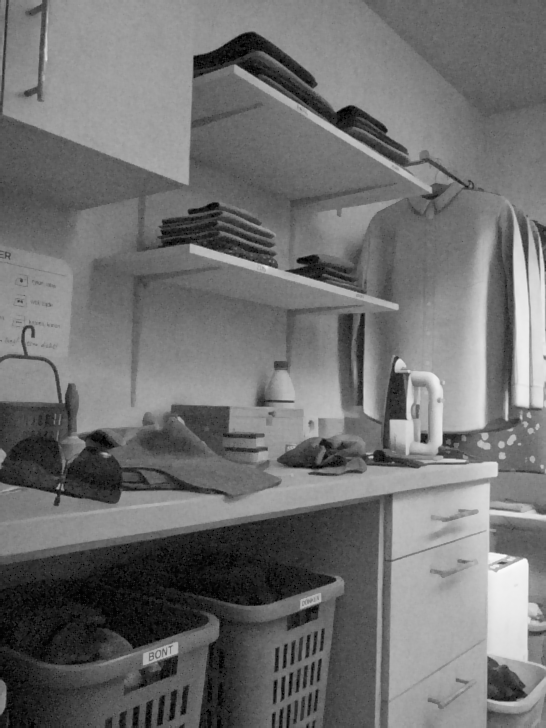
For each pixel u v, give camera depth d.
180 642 1.080
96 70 1.196
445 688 1.699
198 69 1.577
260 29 2.100
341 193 2.109
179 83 1.354
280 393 1.998
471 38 2.822
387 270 2.354
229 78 1.398
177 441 1.239
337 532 1.551
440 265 2.224
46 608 1.174
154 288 1.749
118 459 1.172
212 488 1.045
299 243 2.249
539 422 2.384
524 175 3.412
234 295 1.944
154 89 1.302
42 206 1.496
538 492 3.275
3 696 0.861
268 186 2.073
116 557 1.613
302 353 2.256
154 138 1.301
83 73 1.175
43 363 1.493
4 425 1.252
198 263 1.522
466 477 1.760
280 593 1.586
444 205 2.223
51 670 0.939
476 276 2.141
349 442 1.557
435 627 1.658
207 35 1.914
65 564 1.503
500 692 2.029
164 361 1.773
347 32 2.499
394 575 1.499
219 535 1.752
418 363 2.243
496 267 2.151
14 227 1.442
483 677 1.895
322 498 1.242
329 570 1.557
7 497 0.939
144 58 1.283
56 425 1.327
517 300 2.047
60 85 1.138
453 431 2.148
